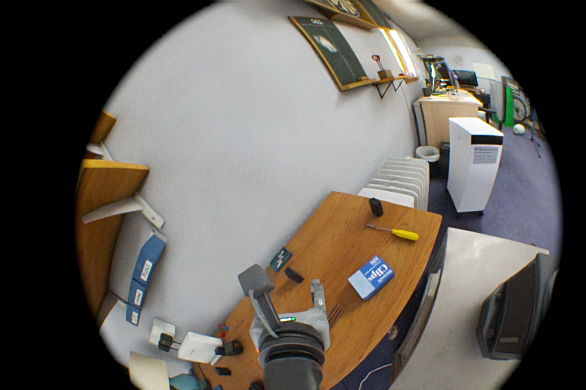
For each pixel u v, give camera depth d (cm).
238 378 19.7
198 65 10.9
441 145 83.0
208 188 27.4
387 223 31.5
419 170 48.0
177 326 24.8
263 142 32.7
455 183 69.3
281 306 31.3
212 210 29.6
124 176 7.1
